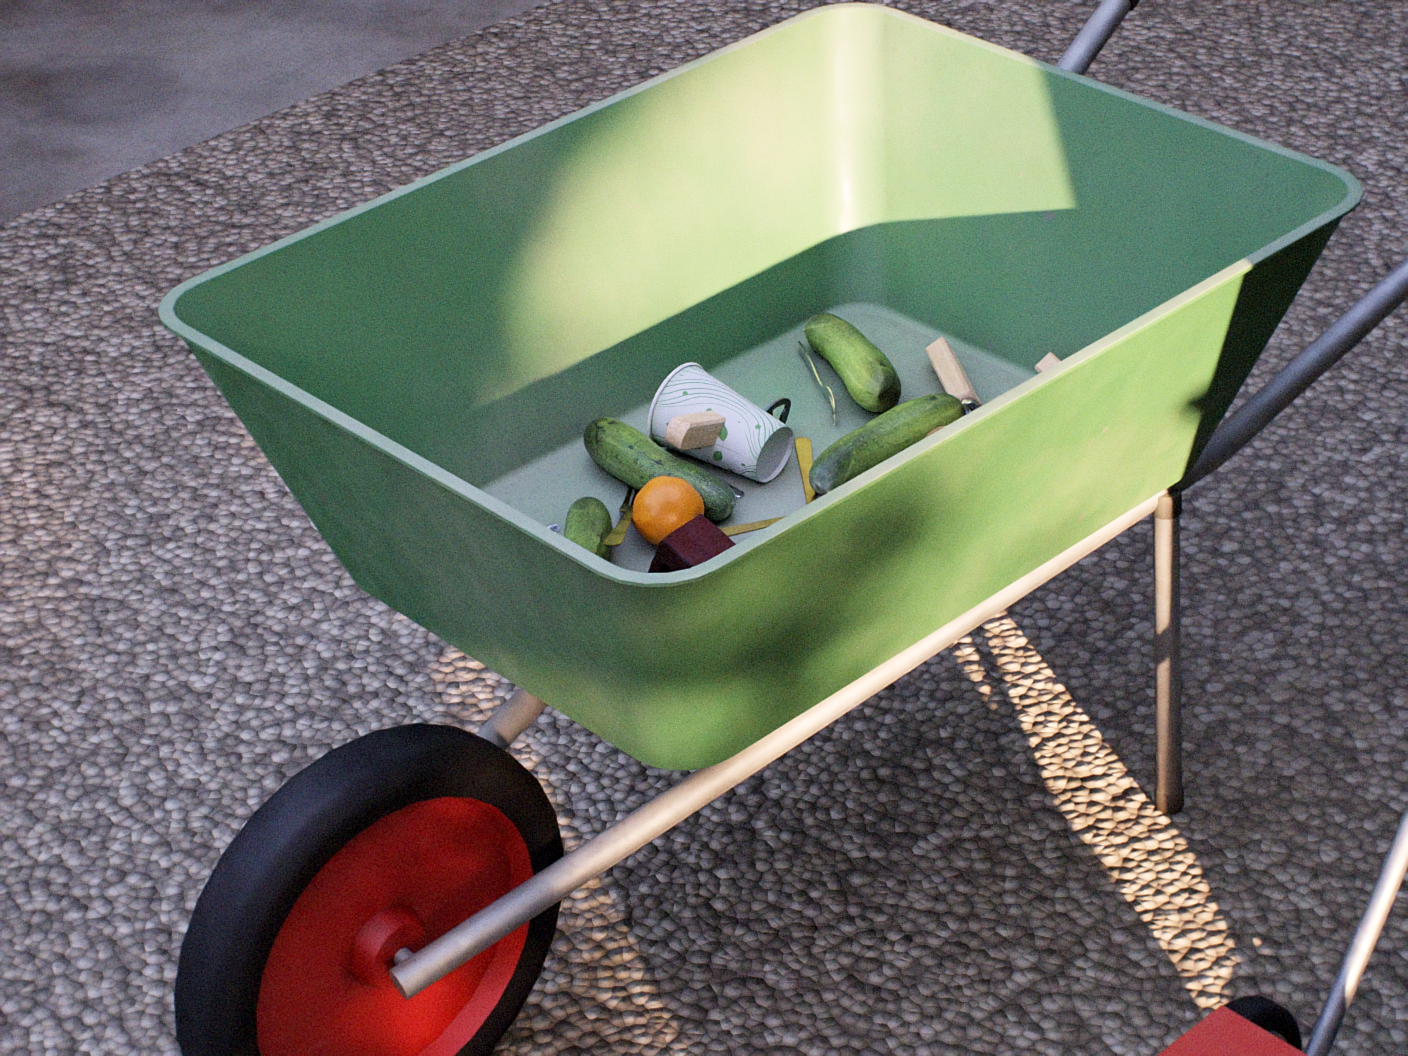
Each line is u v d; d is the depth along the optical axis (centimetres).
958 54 270.2
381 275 248.1
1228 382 246.1
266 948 223.2
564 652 218.6
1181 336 232.2
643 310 266.2
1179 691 267.0
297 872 222.0
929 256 275.5
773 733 243.1
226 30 436.1
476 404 255.5
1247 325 240.7
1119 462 240.4
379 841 230.7
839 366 266.9
